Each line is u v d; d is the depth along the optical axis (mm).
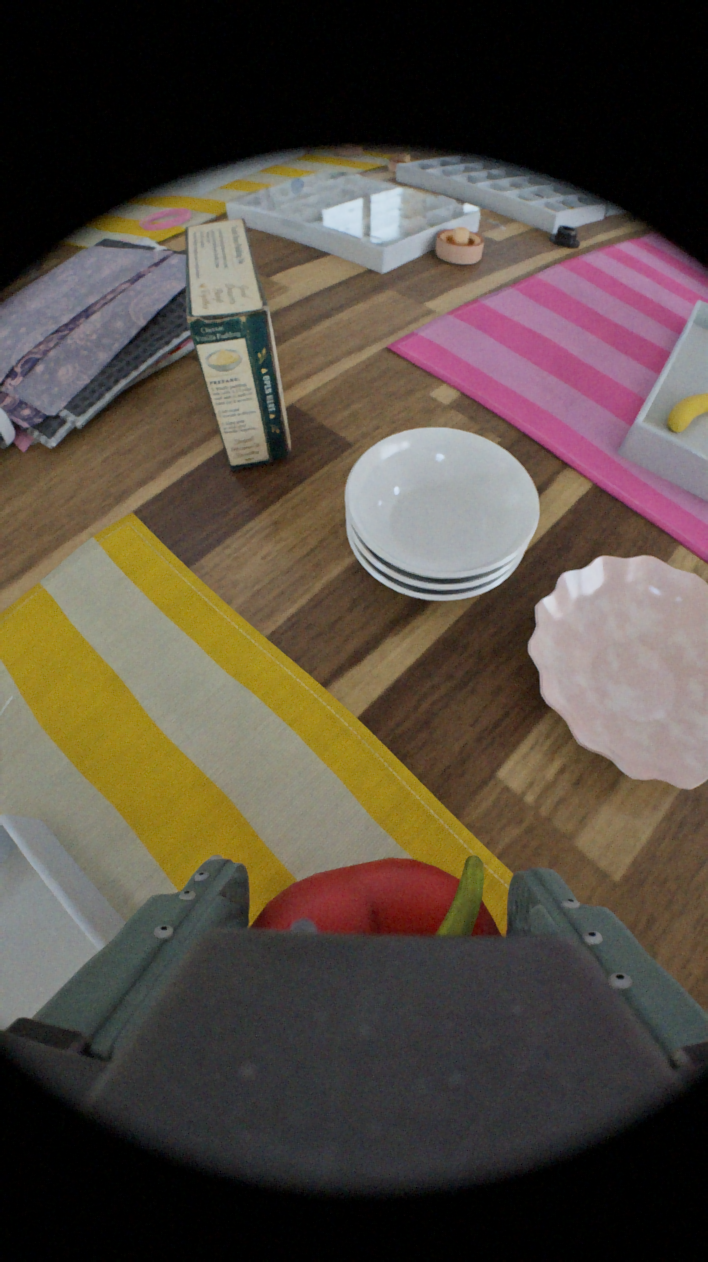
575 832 183
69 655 210
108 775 189
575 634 206
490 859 177
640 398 283
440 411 274
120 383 270
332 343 301
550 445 261
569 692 195
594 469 255
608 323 318
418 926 117
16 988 153
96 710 200
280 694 203
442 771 192
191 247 198
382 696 204
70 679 206
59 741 195
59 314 276
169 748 194
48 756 192
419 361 290
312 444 262
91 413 262
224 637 213
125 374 272
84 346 268
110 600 221
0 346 264
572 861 178
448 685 206
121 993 64
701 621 204
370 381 285
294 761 192
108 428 271
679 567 232
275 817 183
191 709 200
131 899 171
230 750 194
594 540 238
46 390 258
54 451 264
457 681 207
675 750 184
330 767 191
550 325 312
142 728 197
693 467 237
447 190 413
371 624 218
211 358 190
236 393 209
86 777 189
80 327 271
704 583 202
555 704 182
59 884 152
